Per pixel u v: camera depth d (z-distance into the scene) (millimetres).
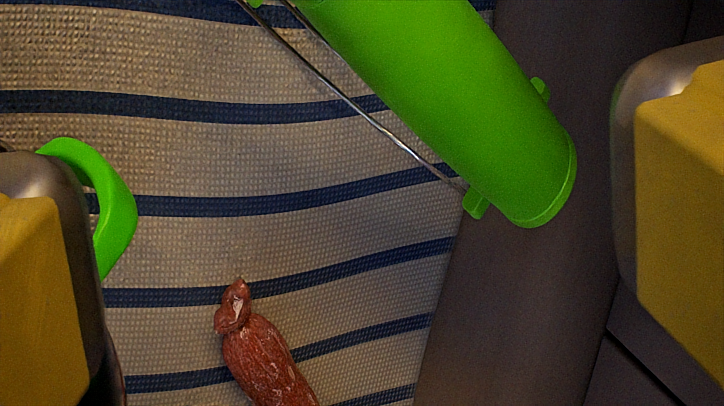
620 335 488
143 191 332
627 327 484
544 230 448
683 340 68
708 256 63
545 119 291
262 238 365
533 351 475
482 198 321
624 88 74
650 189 70
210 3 322
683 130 66
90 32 303
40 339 69
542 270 457
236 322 354
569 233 459
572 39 416
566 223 455
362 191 383
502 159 282
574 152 306
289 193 365
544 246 452
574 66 422
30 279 68
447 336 438
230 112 340
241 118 343
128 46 311
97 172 254
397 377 428
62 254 73
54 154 272
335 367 407
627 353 487
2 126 298
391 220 395
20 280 67
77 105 309
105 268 247
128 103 318
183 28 320
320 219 377
